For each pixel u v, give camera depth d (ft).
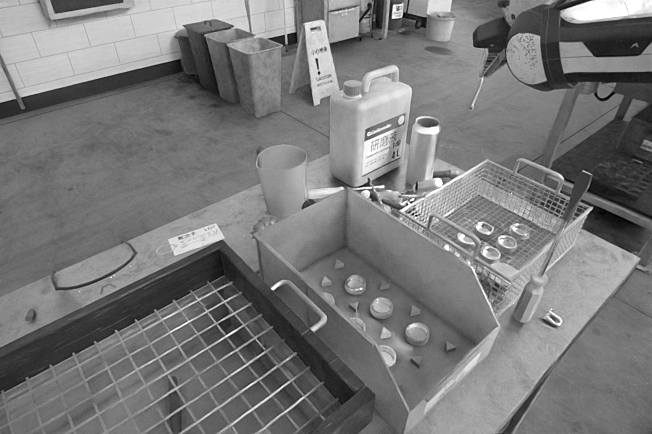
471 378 2.129
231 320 2.314
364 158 3.302
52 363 1.742
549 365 2.179
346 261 2.784
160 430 1.893
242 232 3.045
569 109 6.863
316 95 11.447
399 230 2.380
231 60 10.856
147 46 12.679
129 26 12.087
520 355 2.229
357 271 2.712
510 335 2.330
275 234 2.381
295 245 2.549
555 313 2.445
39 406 1.585
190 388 2.054
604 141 8.629
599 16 1.495
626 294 6.153
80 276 2.711
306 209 2.451
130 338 1.834
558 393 4.963
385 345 2.274
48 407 1.797
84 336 1.782
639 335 5.585
